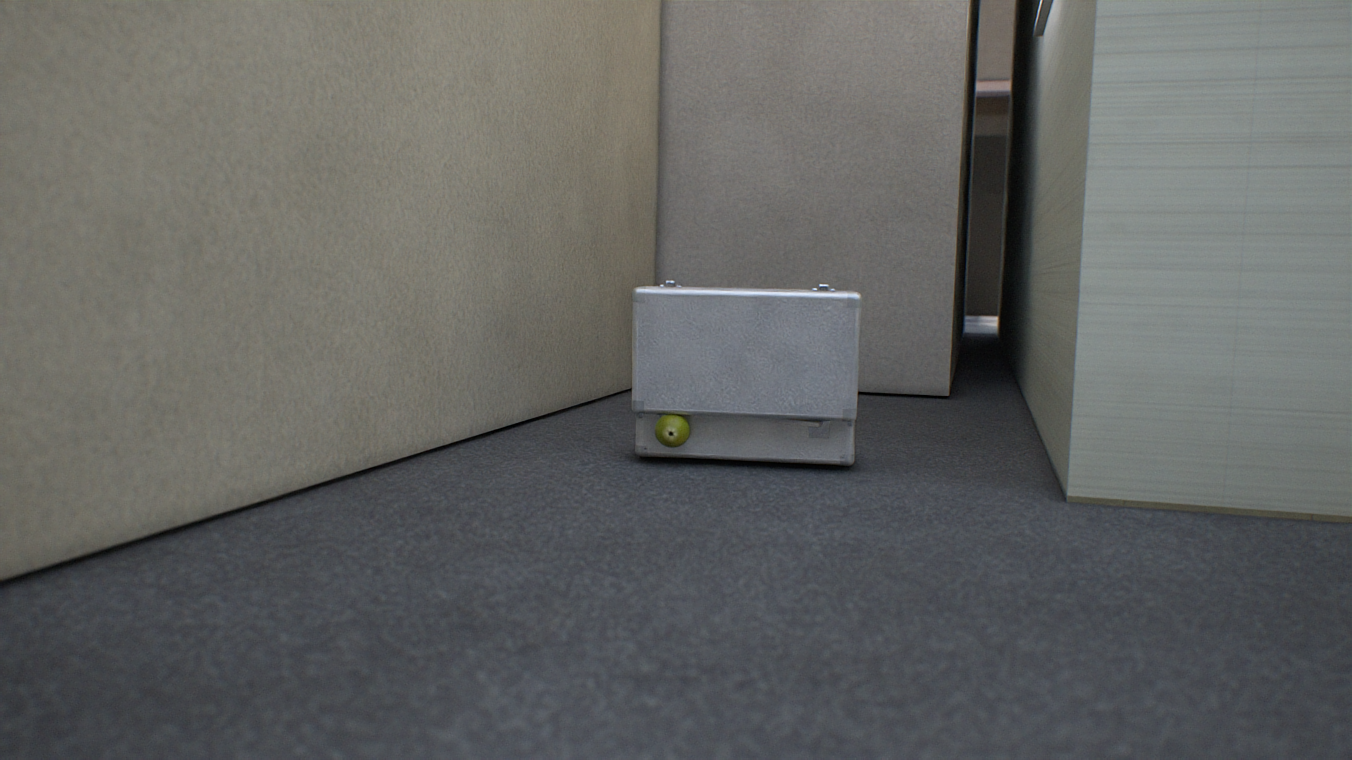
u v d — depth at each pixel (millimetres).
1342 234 1773
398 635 1144
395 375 2121
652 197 3728
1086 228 1879
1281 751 906
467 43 2346
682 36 3712
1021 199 4726
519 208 2654
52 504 1338
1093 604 1312
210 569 1376
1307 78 1766
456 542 1542
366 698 974
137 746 866
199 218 1566
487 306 2507
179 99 1515
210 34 1569
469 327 2422
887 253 3590
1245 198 1807
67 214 1339
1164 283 1853
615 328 3411
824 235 3642
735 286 3742
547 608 1248
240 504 1686
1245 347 1828
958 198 3531
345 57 1902
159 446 1511
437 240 2259
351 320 1961
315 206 1838
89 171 1368
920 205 3547
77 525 1377
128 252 1438
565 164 2933
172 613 1199
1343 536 1708
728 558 1488
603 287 3282
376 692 988
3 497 1269
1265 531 1731
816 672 1064
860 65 3558
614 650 1113
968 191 6485
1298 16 1761
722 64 3683
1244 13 1782
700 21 3690
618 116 3340
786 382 2117
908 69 3517
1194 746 912
